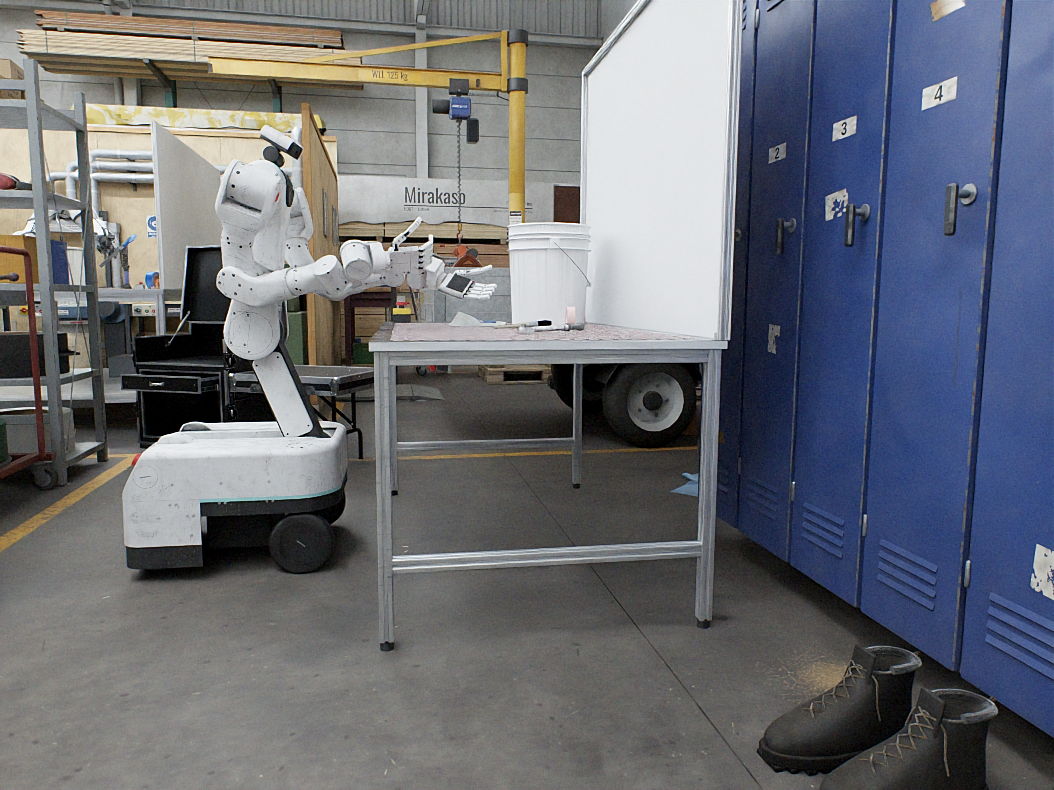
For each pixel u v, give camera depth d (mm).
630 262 2483
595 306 2942
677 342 1727
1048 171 1192
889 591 1590
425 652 1708
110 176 7147
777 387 2029
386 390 1641
